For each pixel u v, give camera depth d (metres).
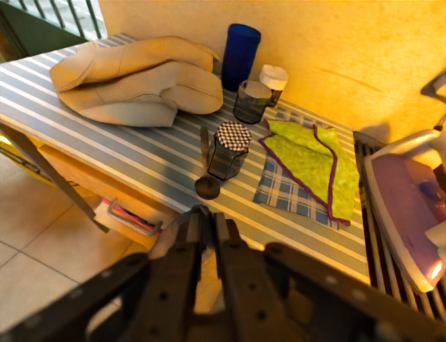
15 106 0.327
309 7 0.405
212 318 0.051
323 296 0.060
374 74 0.439
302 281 0.066
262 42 0.483
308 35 0.437
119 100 0.374
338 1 0.383
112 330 0.066
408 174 0.360
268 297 0.050
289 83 0.526
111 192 0.358
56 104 0.349
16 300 0.758
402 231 0.321
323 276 0.064
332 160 0.370
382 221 0.357
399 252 0.317
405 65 0.410
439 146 0.344
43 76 0.389
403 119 0.479
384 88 0.450
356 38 0.409
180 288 0.053
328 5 0.392
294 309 0.073
